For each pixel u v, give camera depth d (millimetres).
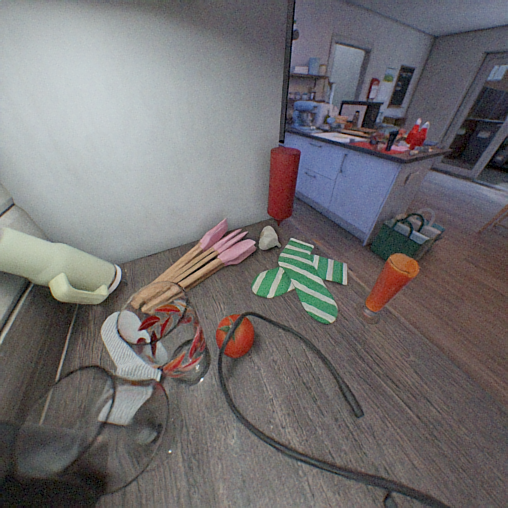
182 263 421
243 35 330
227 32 317
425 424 225
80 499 151
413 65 3395
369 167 1584
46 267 254
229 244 455
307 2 2066
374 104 2601
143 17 261
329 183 2049
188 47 304
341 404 245
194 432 222
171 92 328
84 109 284
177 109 346
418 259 1716
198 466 199
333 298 379
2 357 202
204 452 208
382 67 3081
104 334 313
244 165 482
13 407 195
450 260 1702
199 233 530
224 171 464
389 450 208
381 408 240
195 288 402
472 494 178
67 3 221
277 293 386
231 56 340
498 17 2350
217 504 178
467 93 3261
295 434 222
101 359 286
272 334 325
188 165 414
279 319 347
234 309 363
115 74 280
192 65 320
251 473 195
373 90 3211
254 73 374
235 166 471
